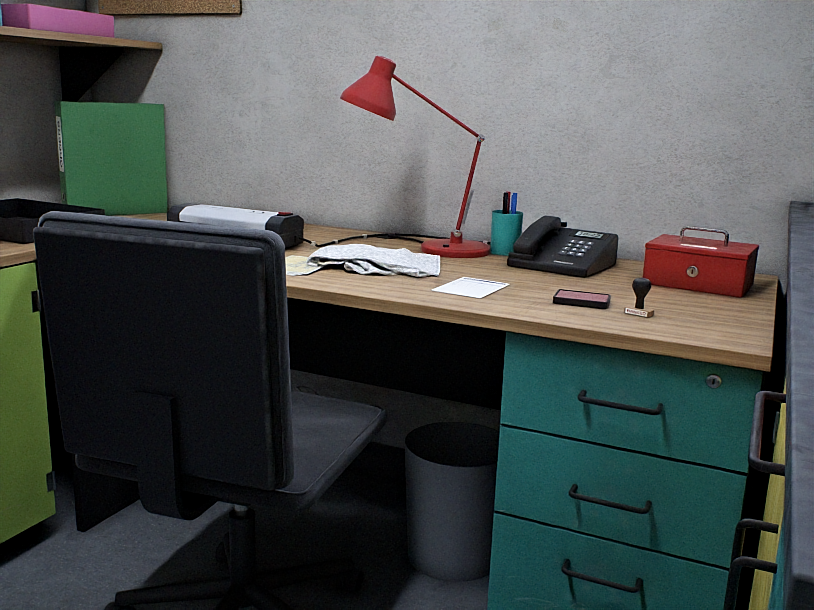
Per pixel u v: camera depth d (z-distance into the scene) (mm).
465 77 2054
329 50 2195
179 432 1309
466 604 1817
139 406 1300
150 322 1257
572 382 1403
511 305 1490
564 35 1932
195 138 2440
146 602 1671
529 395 1442
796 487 437
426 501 1864
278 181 2351
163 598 1665
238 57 2318
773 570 787
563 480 1450
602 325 1379
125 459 1363
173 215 1999
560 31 1934
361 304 1522
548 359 1413
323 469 1436
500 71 2014
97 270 1257
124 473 1435
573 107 1959
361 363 2295
